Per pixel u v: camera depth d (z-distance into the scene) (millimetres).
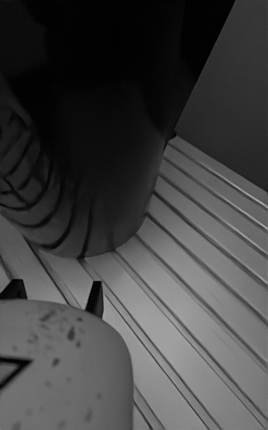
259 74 349
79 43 77
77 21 72
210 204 331
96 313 81
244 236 300
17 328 53
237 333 229
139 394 205
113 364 56
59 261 268
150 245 286
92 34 77
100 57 84
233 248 288
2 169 123
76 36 75
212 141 488
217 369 219
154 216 314
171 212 319
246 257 281
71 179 137
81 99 95
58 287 258
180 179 360
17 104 89
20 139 104
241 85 378
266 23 308
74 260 269
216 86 411
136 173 168
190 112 488
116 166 144
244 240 304
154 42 93
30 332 53
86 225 195
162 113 139
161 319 233
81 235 211
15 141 105
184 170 375
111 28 78
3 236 285
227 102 413
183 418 188
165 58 105
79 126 106
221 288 256
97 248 252
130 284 254
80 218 182
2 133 100
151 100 119
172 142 419
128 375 59
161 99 126
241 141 436
